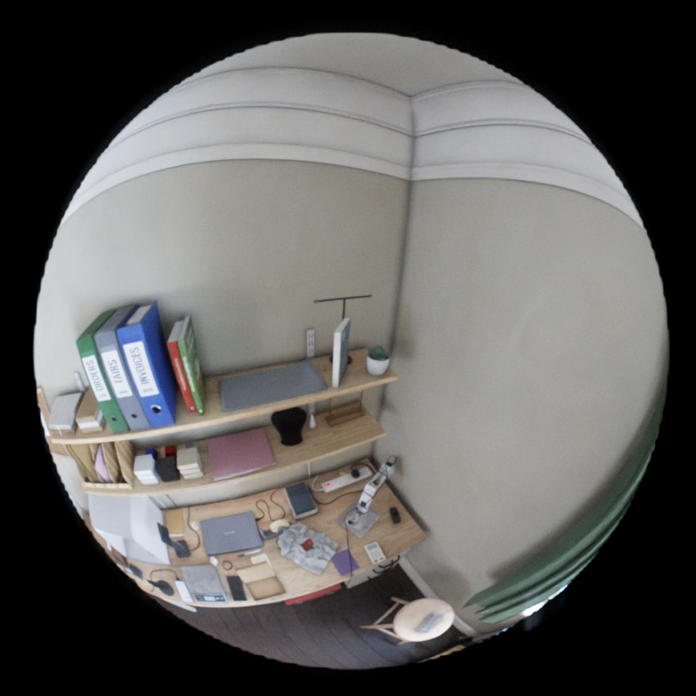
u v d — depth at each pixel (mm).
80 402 483
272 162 601
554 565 282
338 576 821
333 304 937
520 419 623
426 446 1047
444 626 545
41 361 314
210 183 546
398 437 1242
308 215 740
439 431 960
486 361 721
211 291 702
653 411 192
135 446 747
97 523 371
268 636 690
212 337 767
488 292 672
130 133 244
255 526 990
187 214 557
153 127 313
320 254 823
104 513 469
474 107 435
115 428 478
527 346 583
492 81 249
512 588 391
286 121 541
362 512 1084
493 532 702
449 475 927
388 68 354
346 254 868
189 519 934
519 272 564
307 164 651
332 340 1008
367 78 435
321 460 1331
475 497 798
